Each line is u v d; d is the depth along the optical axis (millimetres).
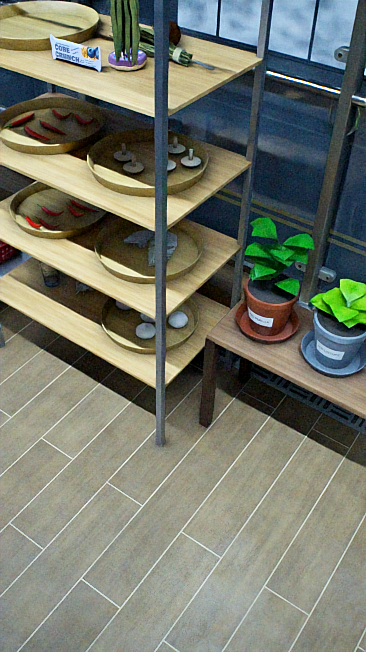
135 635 1669
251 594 1761
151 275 1852
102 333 2102
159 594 1755
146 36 1524
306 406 2276
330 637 1675
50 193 2174
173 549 1857
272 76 1949
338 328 1705
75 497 1978
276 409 2262
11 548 1844
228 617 1711
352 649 1652
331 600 1751
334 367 1792
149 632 1676
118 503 1966
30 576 1782
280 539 1889
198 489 2011
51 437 2146
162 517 1934
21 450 2103
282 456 2113
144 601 1739
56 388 2309
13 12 1763
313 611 1728
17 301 2210
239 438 2164
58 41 1482
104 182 1635
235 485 2025
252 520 1934
